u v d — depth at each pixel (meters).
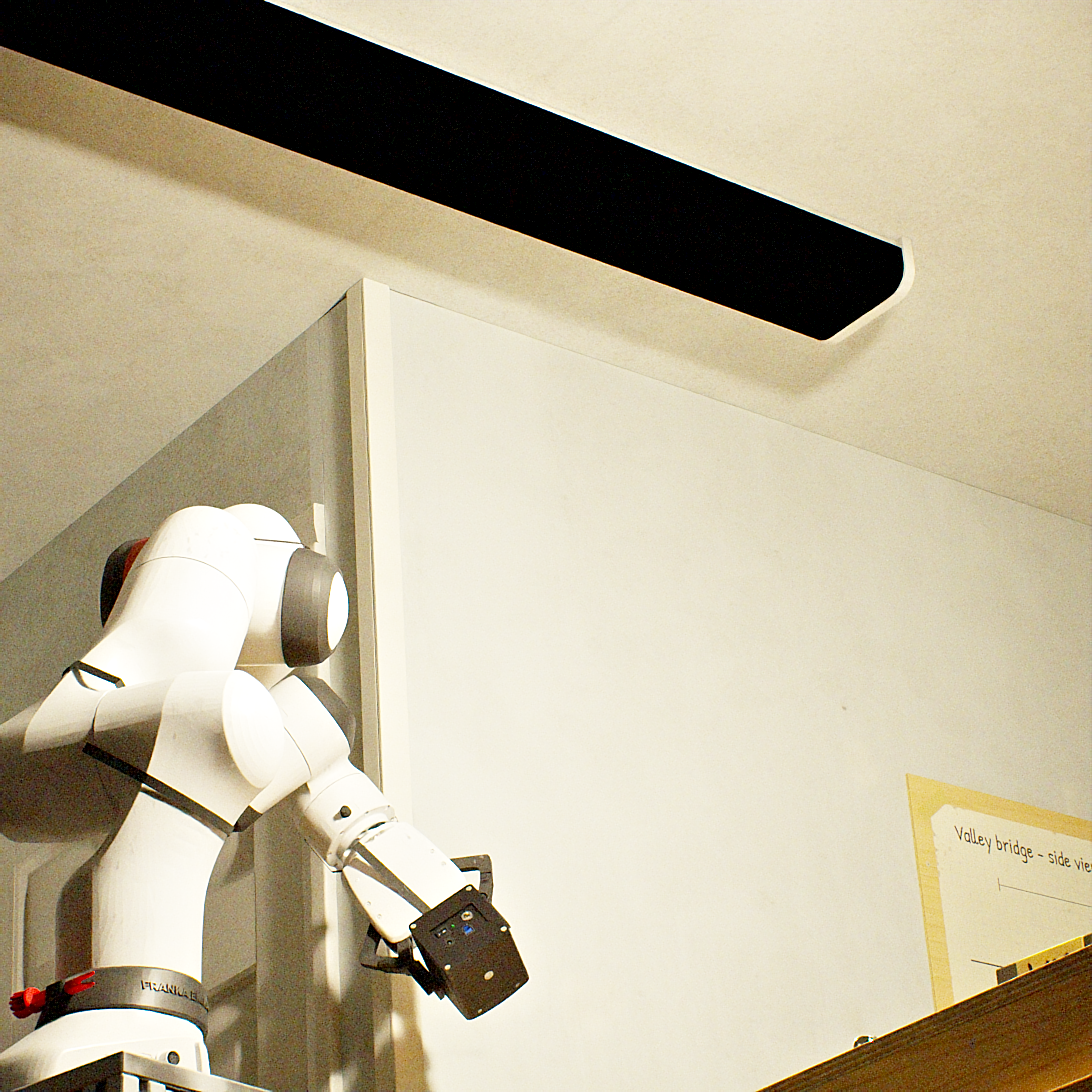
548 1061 3.317
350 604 3.486
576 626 3.611
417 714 3.407
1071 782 4.041
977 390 3.948
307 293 3.651
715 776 3.648
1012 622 4.103
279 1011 3.406
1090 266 3.703
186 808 2.370
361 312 3.610
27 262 3.557
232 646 2.552
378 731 3.363
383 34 3.221
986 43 3.299
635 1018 3.417
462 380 3.664
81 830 2.437
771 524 3.892
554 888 3.424
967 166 3.501
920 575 4.028
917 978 3.715
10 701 4.134
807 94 3.360
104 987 2.296
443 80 3.246
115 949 2.321
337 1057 3.277
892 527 4.034
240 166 3.415
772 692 3.767
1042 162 3.503
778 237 3.495
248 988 3.494
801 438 3.996
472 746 3.436
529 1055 3.305
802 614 3.858
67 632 4.045
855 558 3.963
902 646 3.948
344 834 3.126
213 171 3.420
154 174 3.418
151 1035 2.279
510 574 3.581
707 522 3.822
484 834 3.394
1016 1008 2.145
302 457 3.654
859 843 3.750
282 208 3.492
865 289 3.588
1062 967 2.119
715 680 3.715
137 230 3.513
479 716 3.461
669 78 3.319
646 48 3.270
